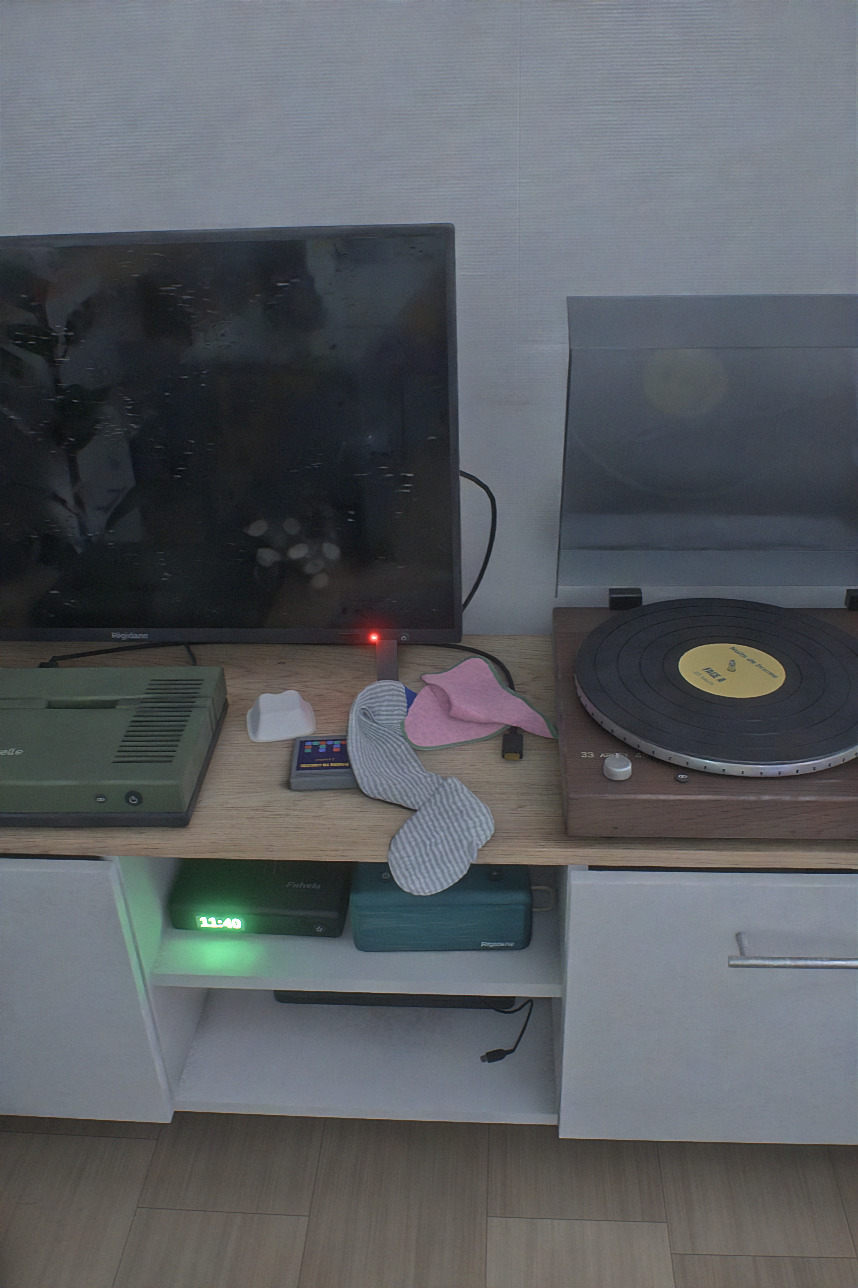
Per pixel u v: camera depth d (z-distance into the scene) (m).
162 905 1.107
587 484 1.206
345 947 1.090
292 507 1.082
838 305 1.093
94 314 0.997
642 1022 1.015
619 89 1.007
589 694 1.001
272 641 1.163
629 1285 1.072
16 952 1.021
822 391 1.138
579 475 1.202
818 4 0.961
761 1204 1.142
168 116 1.043
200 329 0.998
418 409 1.024
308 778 1.015
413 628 1.143
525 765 1.047
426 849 0.943
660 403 1.155
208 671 1.107
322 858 0.961
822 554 1.230
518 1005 1.245
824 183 1.036
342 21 0.993
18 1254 1.116
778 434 1.164
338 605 1.135
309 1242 1.123
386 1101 1.137
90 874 0.964
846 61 0.983
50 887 0.976
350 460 1.054
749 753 0.913
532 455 1.194
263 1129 1.244
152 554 1.118
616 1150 1.206
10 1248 1.122
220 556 1.114
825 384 1.134
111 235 0.965
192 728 1.017
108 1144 1.231
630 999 1.000
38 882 0.973
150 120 1.046
